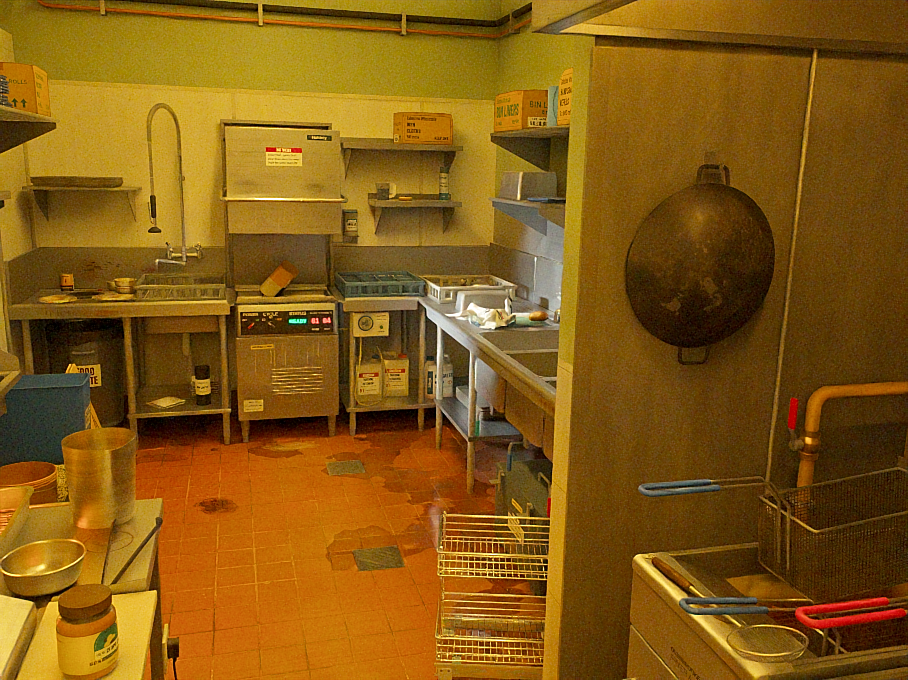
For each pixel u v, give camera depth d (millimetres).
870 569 1639
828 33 1847
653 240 1820
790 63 1872
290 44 5161
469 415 4154
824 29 1842
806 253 1990
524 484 3436
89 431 1818
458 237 5704
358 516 3943
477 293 4627
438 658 2700
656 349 1938
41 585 1446
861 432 2147
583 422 1927
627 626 2084
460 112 5526
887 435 2171
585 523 1988
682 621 1474
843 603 1139
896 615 1121
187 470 4482
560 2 1551
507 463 3461
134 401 4716
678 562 1619
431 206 5304
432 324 5788
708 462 2043
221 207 5257
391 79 5364
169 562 3462
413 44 5354
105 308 4515
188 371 5333
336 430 5197
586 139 1791
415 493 4230
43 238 5029
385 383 5286
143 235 5172
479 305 4620
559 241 4599
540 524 3150
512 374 3293
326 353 4920
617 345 1909
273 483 4325
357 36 5254
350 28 5198
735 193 1865
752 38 1804
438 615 2807
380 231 5554
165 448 4820
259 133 4540
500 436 4200
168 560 3479
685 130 1840
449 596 3234
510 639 2951
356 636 2952
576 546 1993
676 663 1500
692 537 2078
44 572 1549
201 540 3664
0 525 1700
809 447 1997
